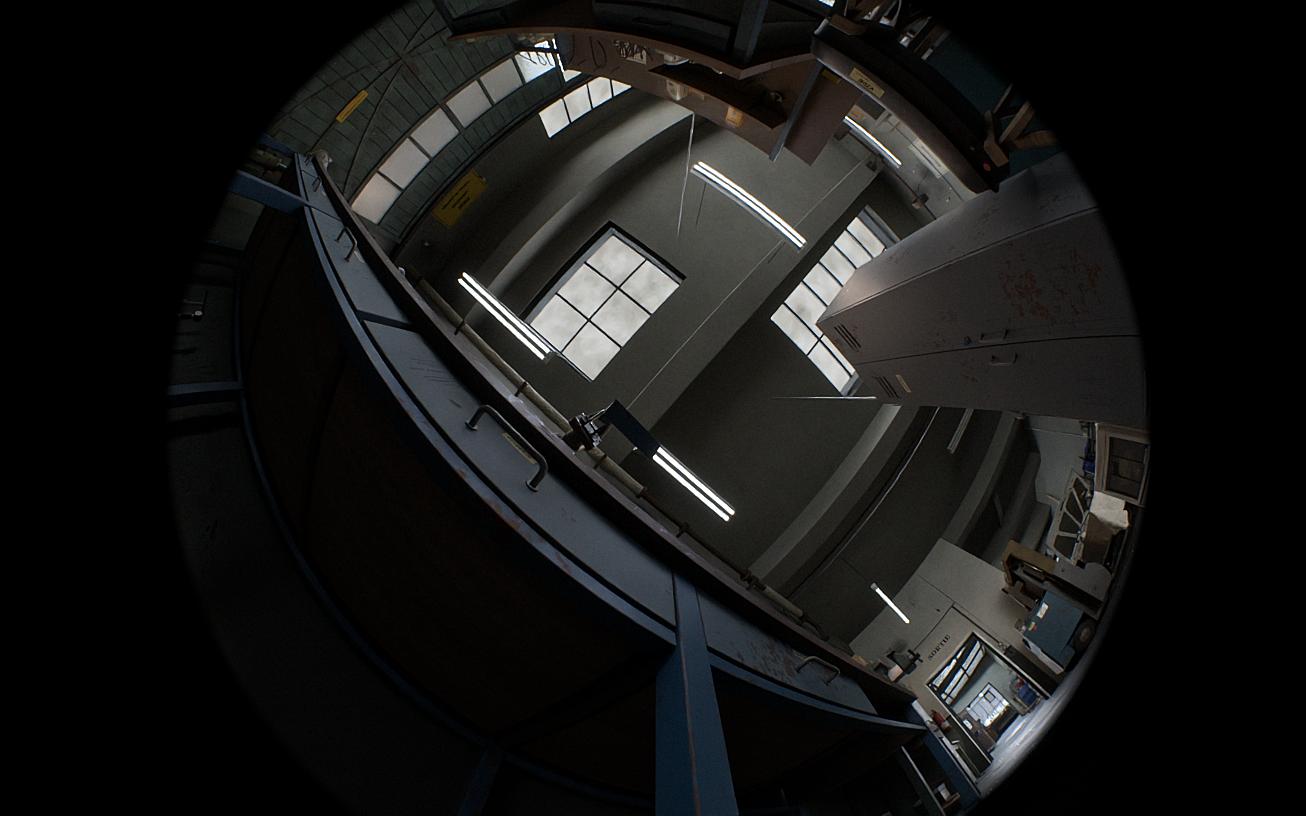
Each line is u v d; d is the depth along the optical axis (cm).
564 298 350.3
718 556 278.7
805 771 54.9
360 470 29.1
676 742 15.7
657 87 105.1
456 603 30.7
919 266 63.9
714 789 10.6
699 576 44.8
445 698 33.3
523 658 31.4
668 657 27.0
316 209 25.7
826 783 44.3
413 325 41.0
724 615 41.2
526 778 32.9
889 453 295.7
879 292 83.6
